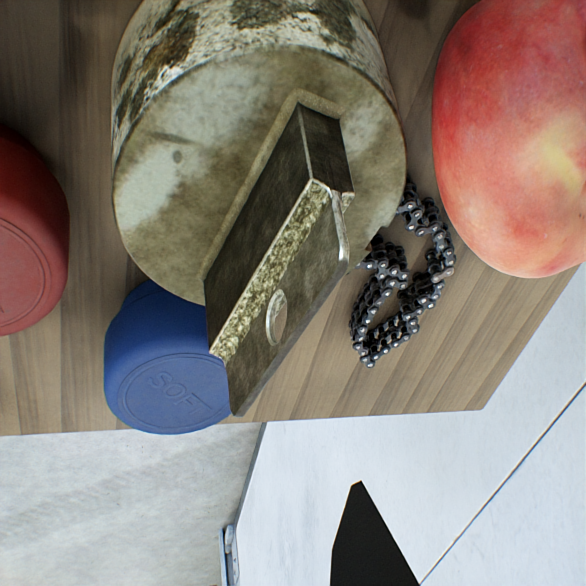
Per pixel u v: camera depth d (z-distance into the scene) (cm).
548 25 19.4
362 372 40.5
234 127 20.8
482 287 36.7
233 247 23.0
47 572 227.9
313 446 136.4
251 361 22.0
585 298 58.5
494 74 19.7
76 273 30.3
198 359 29.7
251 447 193.9
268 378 21.3
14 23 21.9
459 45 21.2
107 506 202.8
